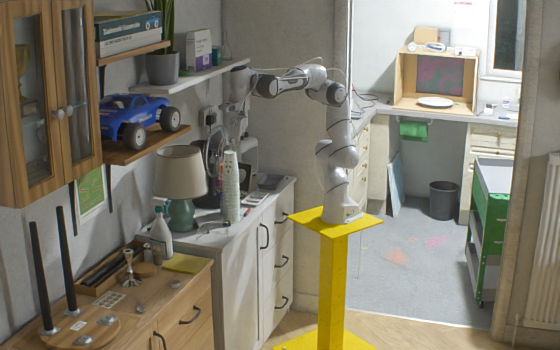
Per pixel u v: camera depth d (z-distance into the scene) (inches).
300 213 132.95
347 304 160.94
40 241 92.87
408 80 211.73
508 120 188.84
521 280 137.29
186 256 111.66
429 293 165.45
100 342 84.94
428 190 228.61
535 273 132.20
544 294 132.75
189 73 120.33
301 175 147.46
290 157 147.03
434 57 207.19
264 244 133.22
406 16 212.69
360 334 147.98
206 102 140.70
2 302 85.69
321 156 126.61
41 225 92.76
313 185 147.22
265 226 129.11
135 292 100.38
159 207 109.37
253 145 143.56
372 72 222.57
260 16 139.23
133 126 90.25
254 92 108.99
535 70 122.81
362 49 221.26
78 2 78.49
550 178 125.22
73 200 99.17
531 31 120.86
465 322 151.64
